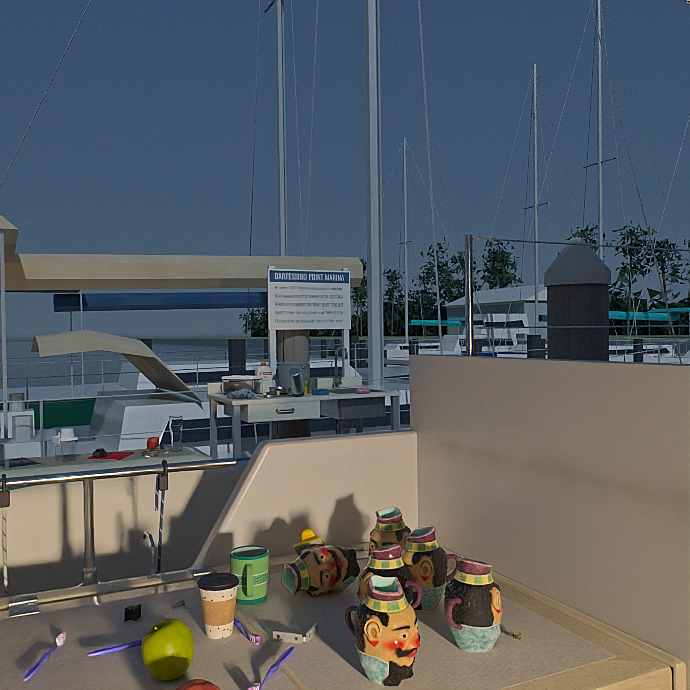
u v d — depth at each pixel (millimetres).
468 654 1341
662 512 1358
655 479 1372
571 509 1577
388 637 1210
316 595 1641
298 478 1995
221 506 2383
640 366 1399
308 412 4167
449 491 2008
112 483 2247
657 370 1363
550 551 1640
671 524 1340
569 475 1580
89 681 1255
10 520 2109
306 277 4792
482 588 1338
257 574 1602
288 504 1983
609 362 1490
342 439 2056
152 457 3919
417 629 1247
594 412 1510
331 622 1497
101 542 2216
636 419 1410
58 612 1571
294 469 1990
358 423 4868
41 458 3933
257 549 1675
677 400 1323
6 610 1613
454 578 1373
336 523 2047
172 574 1815
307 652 1358
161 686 1233
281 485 1973
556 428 1615
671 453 1338
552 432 1627
